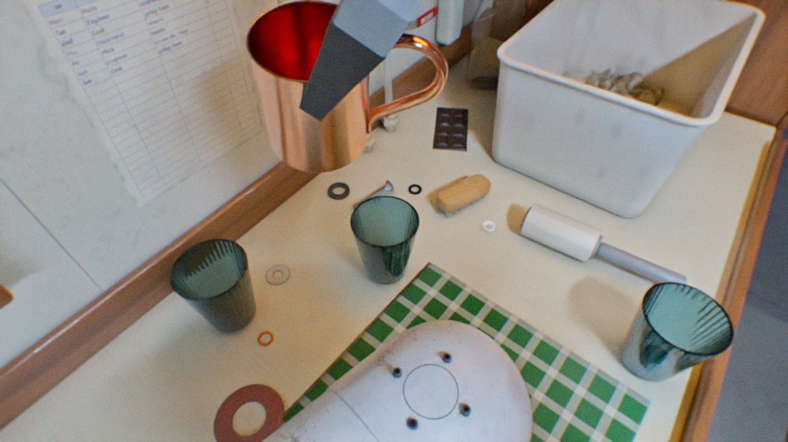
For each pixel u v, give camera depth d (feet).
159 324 1.949
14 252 1.458
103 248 1.712
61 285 1.642
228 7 1.674
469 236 2.253
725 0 2.496
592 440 1.611
